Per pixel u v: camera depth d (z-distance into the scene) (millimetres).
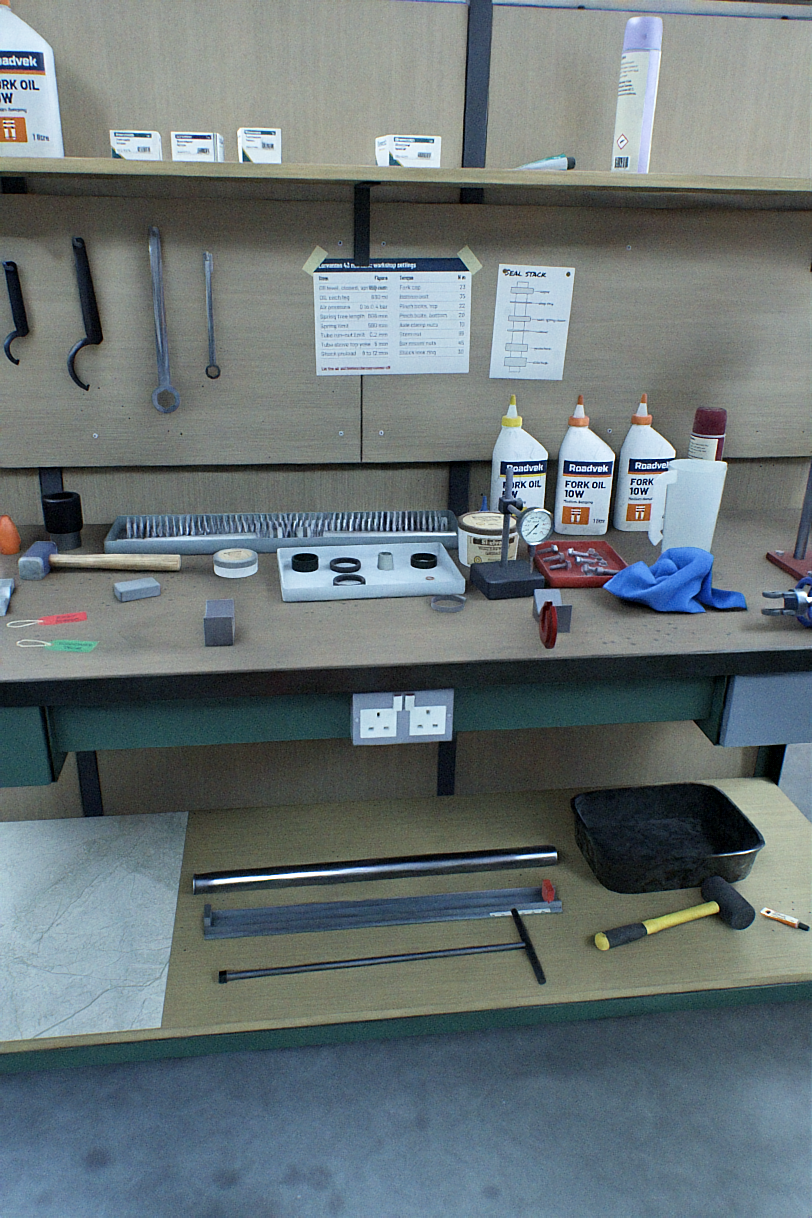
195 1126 1625
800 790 2631
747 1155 1593
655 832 2065
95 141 1623
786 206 1817
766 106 1743
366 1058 1763
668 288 1809
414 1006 1600
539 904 1823
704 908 1794
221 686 1268
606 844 2022
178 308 1708
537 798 2186
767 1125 1647
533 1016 1636
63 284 1668
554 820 2107
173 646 1332
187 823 2072
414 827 2073
